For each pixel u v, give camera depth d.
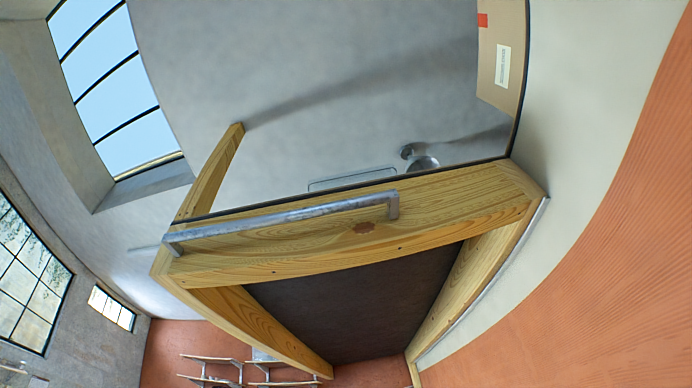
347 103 1.137
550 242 0.400
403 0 0.800
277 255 0.423
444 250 0.784
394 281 0.884
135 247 1.672
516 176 0.469
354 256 0.428
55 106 0.858
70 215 1.304
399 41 0.939
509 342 0.547
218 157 0.824
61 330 1.036
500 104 0.550
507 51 0.432
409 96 1.137
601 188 0.228
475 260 0.690
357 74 1.040
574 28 0.171
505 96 0.516
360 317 1.124
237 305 0.702
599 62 0.152
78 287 1.591
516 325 0.522
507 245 0.515
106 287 2.122
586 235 0.275
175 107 1.005
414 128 1.269
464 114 1.227
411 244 0.428
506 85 0.494
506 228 0.508
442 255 0.806
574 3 0.138
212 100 1.025
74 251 1.645
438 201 0.459
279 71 0.988
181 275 0.422
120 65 1.085
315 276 0.778
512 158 0.517
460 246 0.786
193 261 0.439
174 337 2.607
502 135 1.346
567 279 0.328
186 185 1.331
